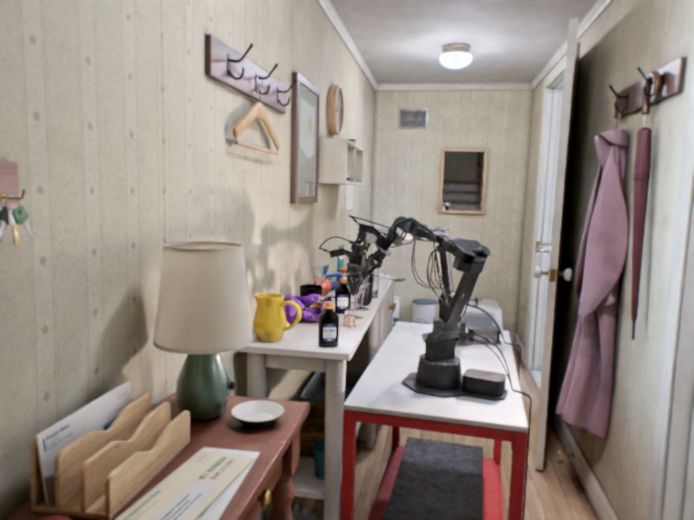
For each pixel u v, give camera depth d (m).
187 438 1.045
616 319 2.171
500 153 4.674
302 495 1.780
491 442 2.932
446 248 1.548
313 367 1.726
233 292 1.109
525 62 3.878
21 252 0.839
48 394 0.913
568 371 2.317
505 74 4.273
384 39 3.389
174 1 1.260
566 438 2.841
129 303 1.134
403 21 3.026
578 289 2.351
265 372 1.761
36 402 0.887
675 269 1.640
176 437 1.000
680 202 1.626
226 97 1.578
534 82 4.416
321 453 1.838
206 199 1.477
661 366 1.701
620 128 2.144
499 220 4.737
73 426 0.892
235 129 1.569
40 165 0.869
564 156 2.454
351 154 3.030
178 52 1.288
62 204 0.922
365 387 1.636
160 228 1.243
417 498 1.909
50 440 0.841
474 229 4.780
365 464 2.651
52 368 0.919
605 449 2.256
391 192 4.862
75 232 0.957
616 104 2.280
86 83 0.969
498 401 1.561
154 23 1.180
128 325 1.135
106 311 1.058
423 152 4.778
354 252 1.909
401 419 1.474
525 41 3.356
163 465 0.958
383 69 4.210
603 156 2.181
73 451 0.841
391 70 4.237
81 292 0.981
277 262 2.155
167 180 1.264
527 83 4.553
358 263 1.928
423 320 4.675
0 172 0.772
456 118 4.701
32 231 0.806
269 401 1.204
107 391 1.075
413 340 2.174
